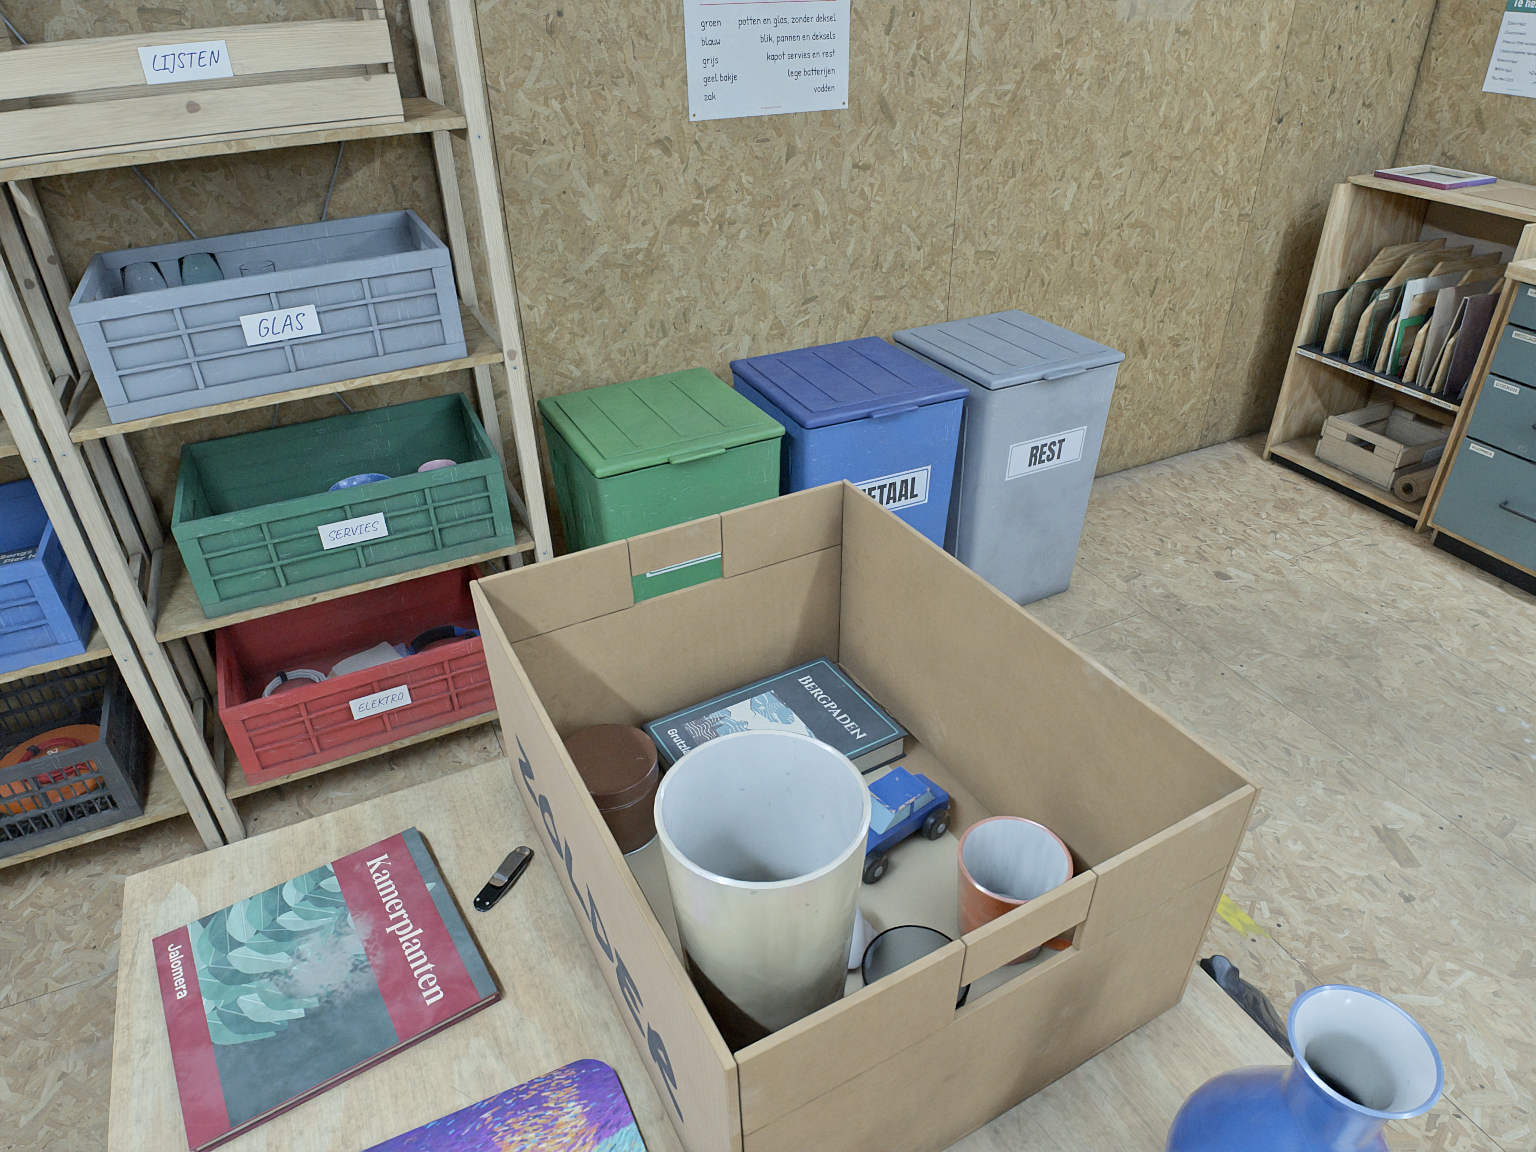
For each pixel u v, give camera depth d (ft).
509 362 5.897
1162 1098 2.180
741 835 1.913
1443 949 5.704
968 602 2.725
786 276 8.113
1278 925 5.913
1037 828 2.497
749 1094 1.556
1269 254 10.636
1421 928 5.842
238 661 7.342
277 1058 2.263
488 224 5.449
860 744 3.055
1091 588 9.193
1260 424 12.067
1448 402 9.305
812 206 7.906
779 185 7.690
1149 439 11.228
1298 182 10.295
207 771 6.294
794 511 3.130
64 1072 5.201
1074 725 2.449
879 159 7.966
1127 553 9.720
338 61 4.750
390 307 5.484
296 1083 2.209
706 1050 1.568
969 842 2.498
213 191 5.987
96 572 5.385
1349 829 6.554
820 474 7.097
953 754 3.024
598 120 6.836
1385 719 7.503
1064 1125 2.137
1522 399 8.377
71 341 5.887
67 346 6.022
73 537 5.238
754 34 7.016
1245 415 11.838
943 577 2.804
